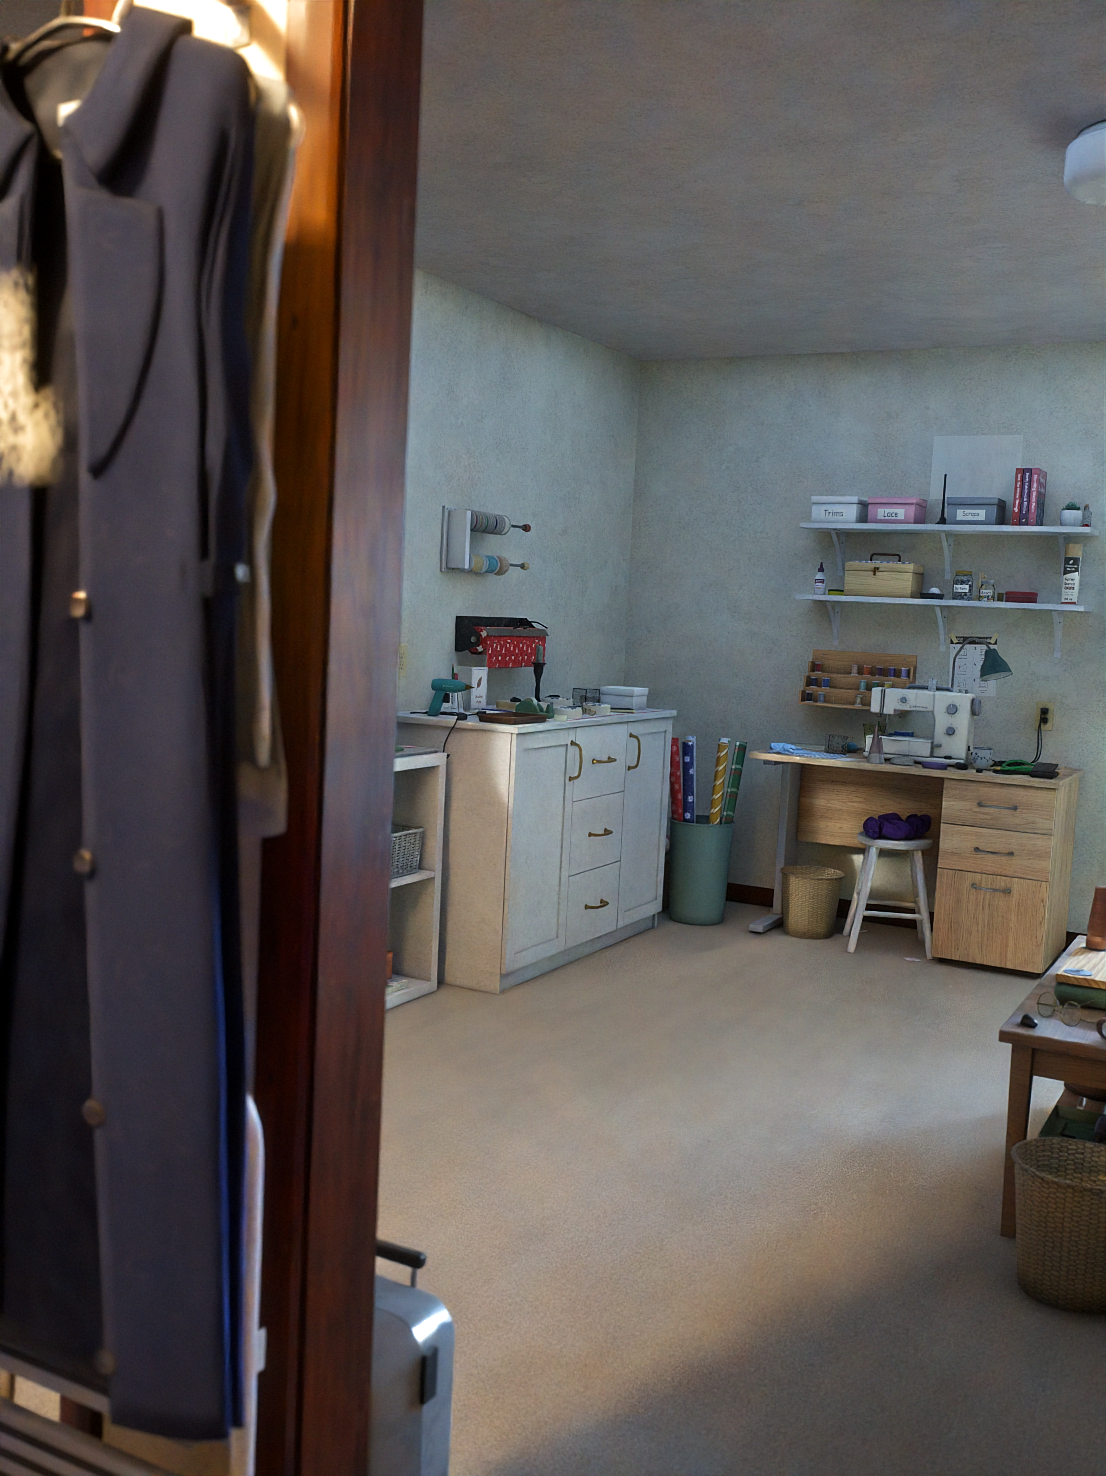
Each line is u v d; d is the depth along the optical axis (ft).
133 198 3.699
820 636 20.351
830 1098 12.685
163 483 3.707
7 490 4.021
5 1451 4.719
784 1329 8.529
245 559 3.830
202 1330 3.769
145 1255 3.860
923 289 15.973
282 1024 4.496
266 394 3.799
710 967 17.178
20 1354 4.656
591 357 20.048
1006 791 17.319
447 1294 8.757
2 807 4.107
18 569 4.009
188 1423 3.812
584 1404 7.621
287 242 4.301
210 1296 3.749
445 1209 9.980
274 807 3.916
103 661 3.831
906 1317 8.749
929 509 19.507
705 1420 7.526
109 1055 3.904
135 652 3.787
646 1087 12.740
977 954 17.602
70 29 9.667
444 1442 5.622
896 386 19.625
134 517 3.760
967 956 17.662
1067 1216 8.824
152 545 3.738
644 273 15.858
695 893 19.396
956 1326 8.667
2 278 3.900
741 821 21.095
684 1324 8.530
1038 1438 7.509
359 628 4.503
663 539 21.433
